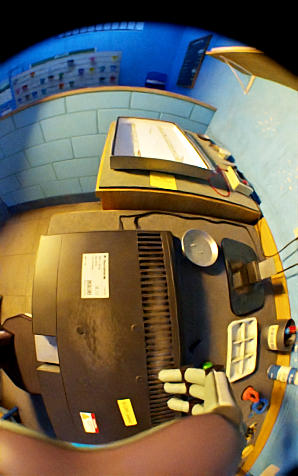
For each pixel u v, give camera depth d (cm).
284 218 32.8
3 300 92.9
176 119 56.2
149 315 25.0
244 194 42.0
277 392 24.4
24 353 64.7
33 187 95.6
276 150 24.4
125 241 28.5
